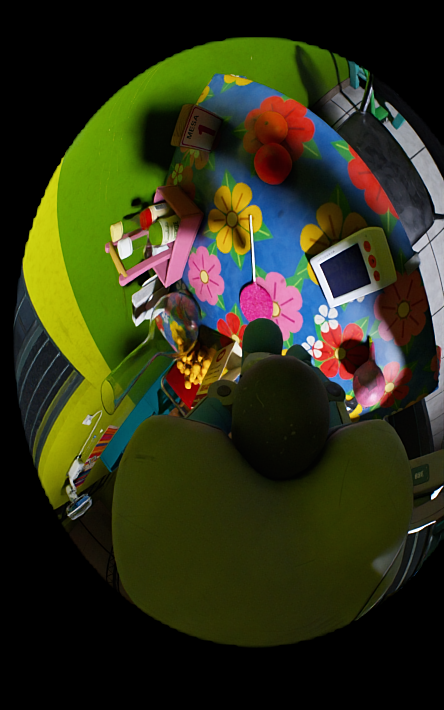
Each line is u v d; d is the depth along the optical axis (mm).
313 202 180
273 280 280
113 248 184
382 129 119
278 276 271
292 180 175
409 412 421
